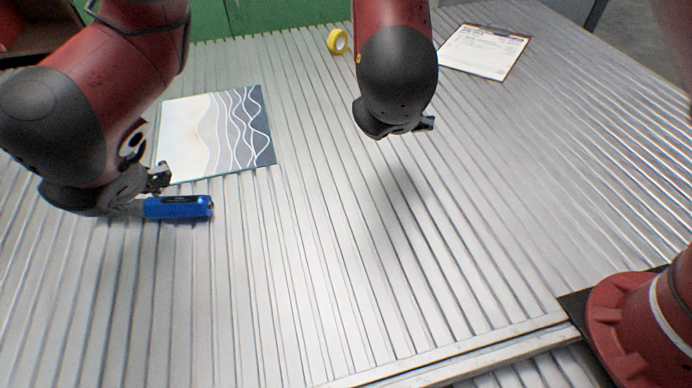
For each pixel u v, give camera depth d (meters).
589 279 0.587
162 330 0.546
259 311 0.563
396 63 0.363
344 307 0.564
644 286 0.457
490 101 0.919
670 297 0.397
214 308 0.580
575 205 0.696
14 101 0.288
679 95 0.925
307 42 1.153
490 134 0.833
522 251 0.634
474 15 1.260
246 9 1.279
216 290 0.588
